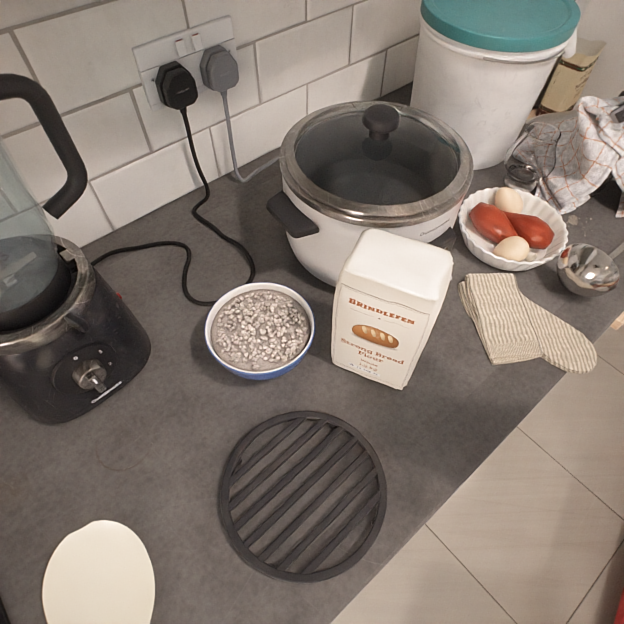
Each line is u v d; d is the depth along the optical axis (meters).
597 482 1.385
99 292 0.487
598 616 1.190
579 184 0.712
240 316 0.563
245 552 0.452
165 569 0.458
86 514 0.486
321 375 0.585
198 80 0.638
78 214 0.659
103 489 0.501
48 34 0.494
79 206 0.652
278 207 0.565
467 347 0.611
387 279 0.421
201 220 0.731
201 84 0.645
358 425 0.547
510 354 0.597
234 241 0.706
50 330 0.435
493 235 0.692
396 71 0.928
